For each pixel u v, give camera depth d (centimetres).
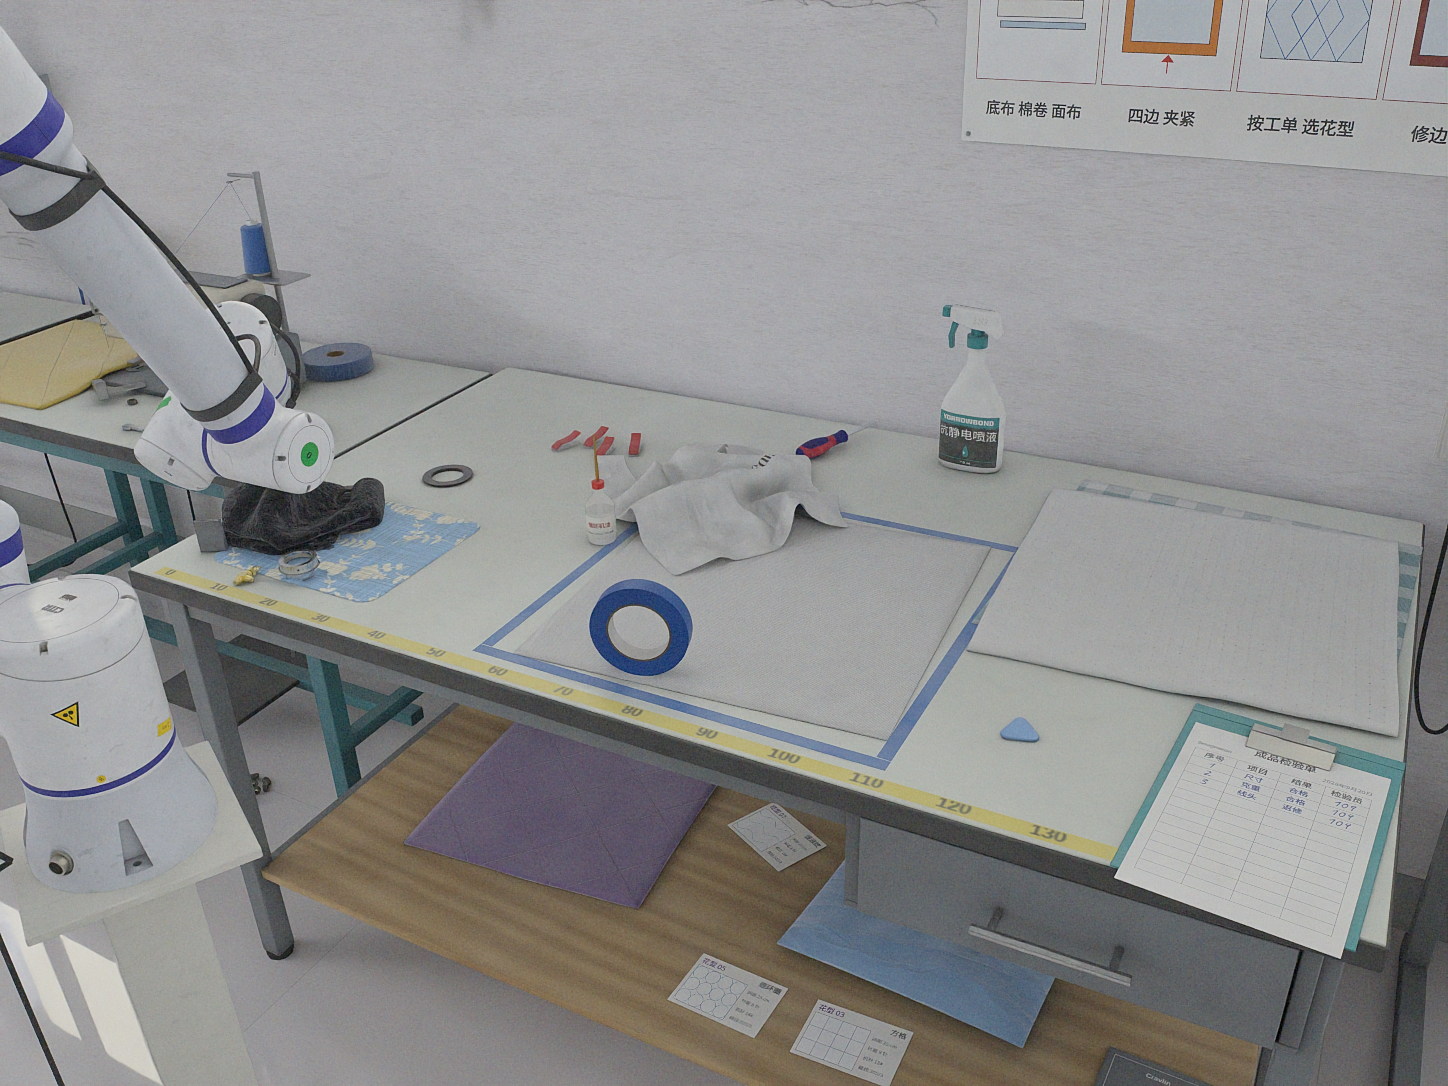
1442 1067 194.5
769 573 178.5
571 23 222.2
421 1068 201.3
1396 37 164.6
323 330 284.9
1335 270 180.9
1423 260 174.8
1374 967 114.8
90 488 357.8
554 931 199.2
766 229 221.6
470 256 255.6
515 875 210.3
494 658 161.3
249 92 264.9
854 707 149.2
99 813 127.1
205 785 138.4
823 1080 172.8
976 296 208.6
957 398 202.5
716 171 221.3
